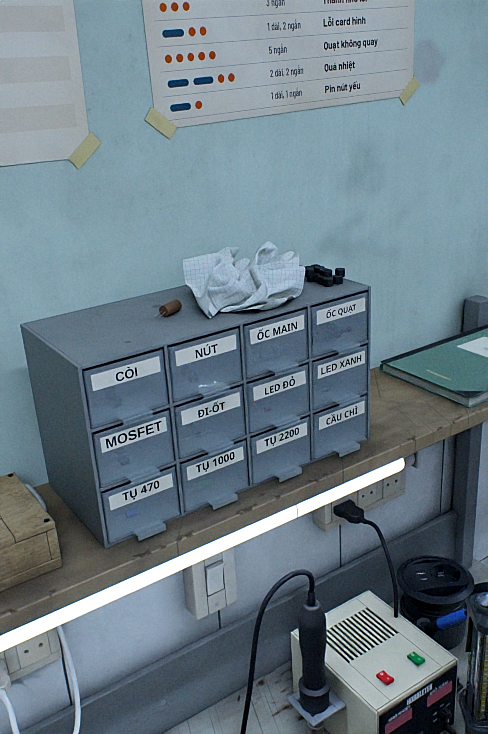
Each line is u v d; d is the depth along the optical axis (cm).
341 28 98.5
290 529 121.4
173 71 87.2
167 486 77.9
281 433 84.8
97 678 107.8
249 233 100.0
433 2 106.0
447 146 115.9
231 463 81.9
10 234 82.3
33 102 79.5
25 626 73.2
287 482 85.7
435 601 122.7
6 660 94.3
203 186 94.0
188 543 77.5
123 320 79.7
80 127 83.1
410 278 119.9
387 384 108.8
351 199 108.2
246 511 80.8
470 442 135.1
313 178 103.2
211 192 94.9
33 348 78.6
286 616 123.5
